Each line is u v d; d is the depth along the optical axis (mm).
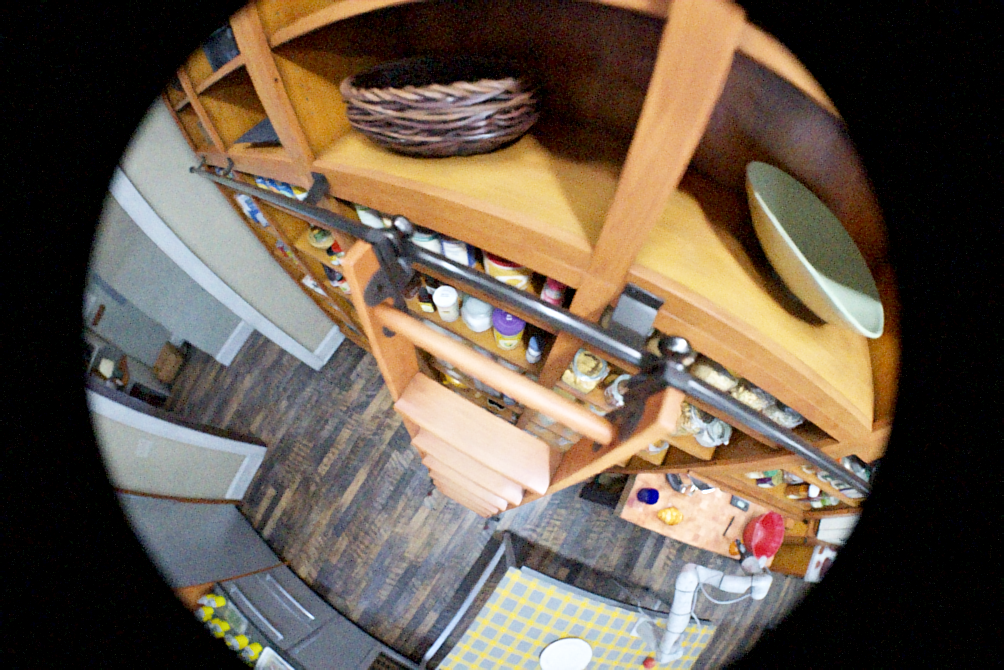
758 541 902
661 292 297
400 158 415
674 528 1037
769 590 1220
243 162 568
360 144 455
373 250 334
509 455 545
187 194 822
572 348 519
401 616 1477
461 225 391
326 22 182
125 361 1612
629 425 283
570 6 276
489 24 359
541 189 364
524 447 551
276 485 1905
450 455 790
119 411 679
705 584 1442
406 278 423
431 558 1719
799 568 796
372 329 408
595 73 373
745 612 1179
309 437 2120
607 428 312
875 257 225
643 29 259
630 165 202
